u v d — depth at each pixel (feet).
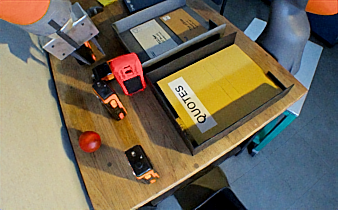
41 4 0.830
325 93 4.445
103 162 1.615
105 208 1.415
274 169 3.663
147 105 1.878
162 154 1.615
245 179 3.630
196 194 3.577
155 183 1.494
